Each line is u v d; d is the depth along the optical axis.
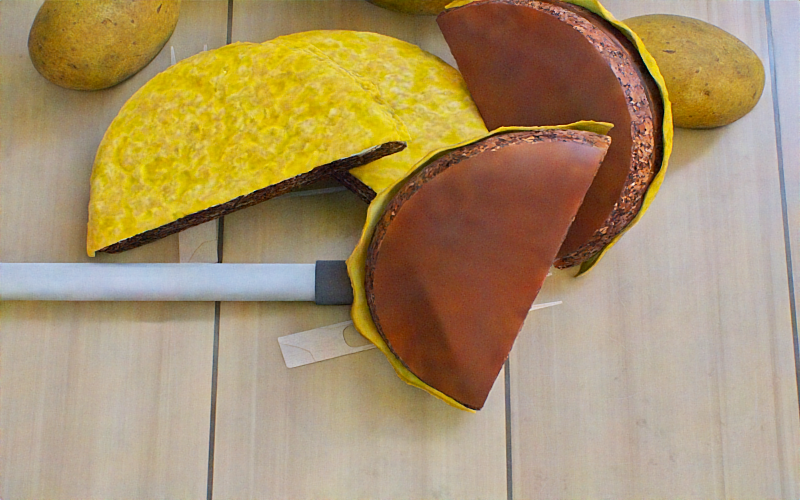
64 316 0.725
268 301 0.728
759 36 0.776
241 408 0.711
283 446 0.705
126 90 0.763
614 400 0.713
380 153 0.690
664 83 0.685
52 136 0.755
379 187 0.706
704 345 0.722
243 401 0.712
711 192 0.748
